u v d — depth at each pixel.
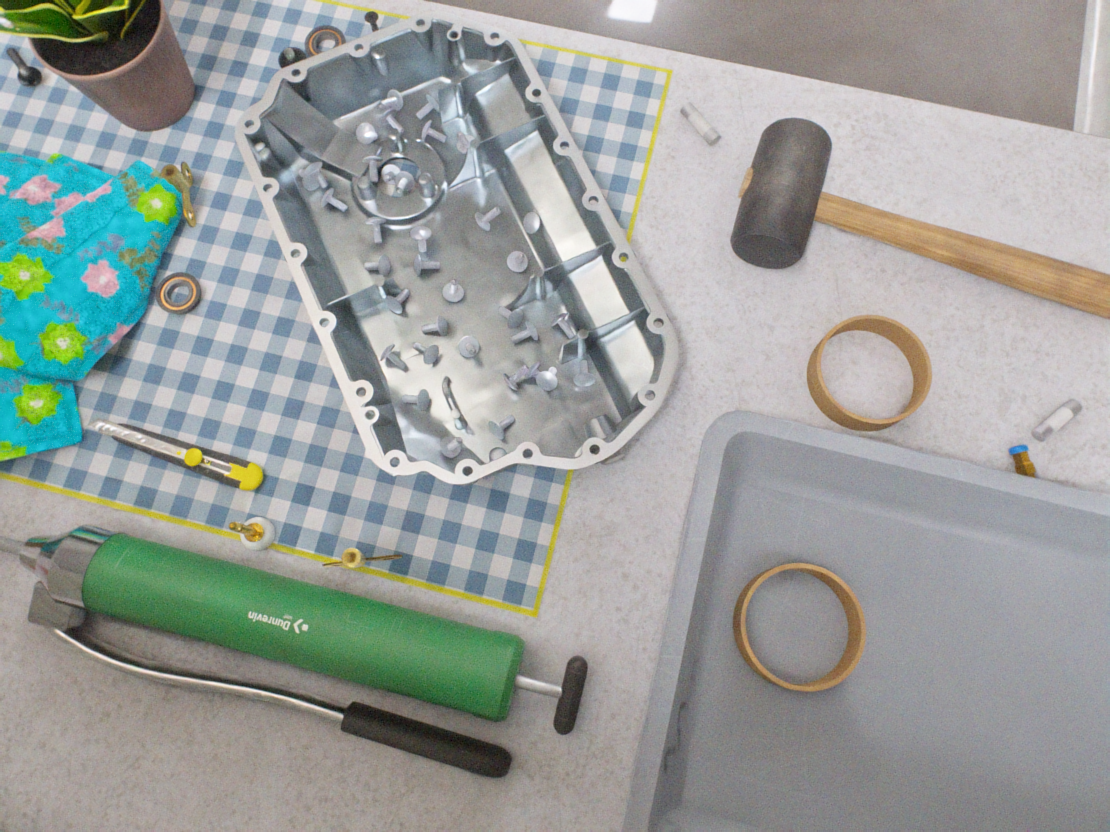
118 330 0.610
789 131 0.600
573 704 0.524
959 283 0.625
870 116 0.662
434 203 0.637
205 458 0.593
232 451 0.602
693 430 0.600
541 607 0.571
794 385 0.607
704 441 0.549
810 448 0.547
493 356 0.612
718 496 0.544
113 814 0.543
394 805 0.541
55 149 0.667
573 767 0.545
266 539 0.575
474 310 0.621
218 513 0.591
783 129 0.603
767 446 0.557
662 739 0.502
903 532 0.574
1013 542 0.570
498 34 0.632
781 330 0.618
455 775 0.545
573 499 0.589
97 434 0.607
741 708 0.548
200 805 0.544
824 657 0.555
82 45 0.597
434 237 0.637
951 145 0.654
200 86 0.680
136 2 0.578
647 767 0.498
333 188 0.649
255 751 0.551
